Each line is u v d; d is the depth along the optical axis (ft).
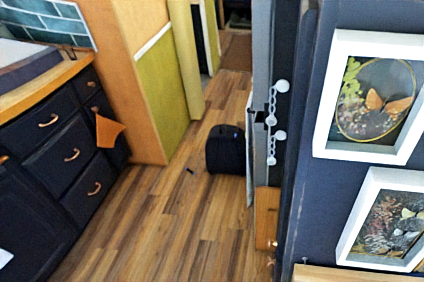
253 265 5.269
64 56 4.808
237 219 5.972
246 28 13.870
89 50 4.931
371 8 0.984
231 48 12.262
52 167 4.440
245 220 5.961
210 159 6.452
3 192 3.821
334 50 1.000
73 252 5.346
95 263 5.203
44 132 4.244
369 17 1.004
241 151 6.259
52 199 4.586
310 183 1.673
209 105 9.062
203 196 6.386
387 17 0.999
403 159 1.305
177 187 6.554
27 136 4.004
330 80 1.055
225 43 12.664
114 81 5.425
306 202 1.809
